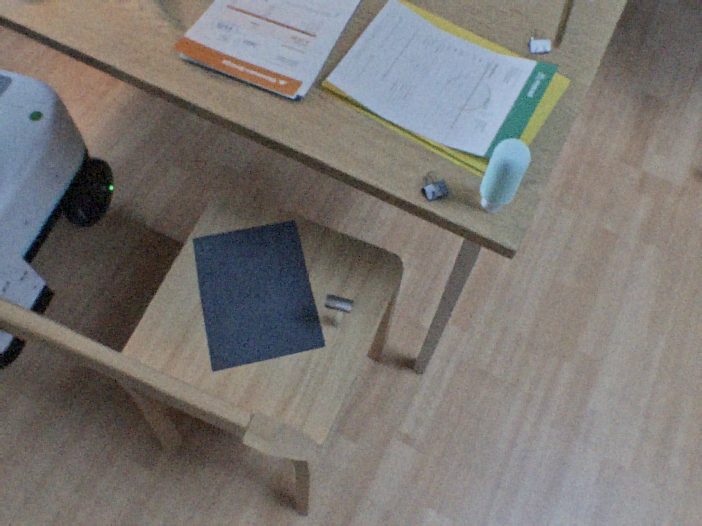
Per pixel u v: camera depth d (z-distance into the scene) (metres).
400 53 0.953
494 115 0.895
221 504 1.333
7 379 1.446
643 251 1.674
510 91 0.917
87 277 1.579
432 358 1.508
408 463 1.387
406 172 0.862
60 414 1.412
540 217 1.715
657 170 1.808
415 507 1.344
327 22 0.988
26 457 1.365
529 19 1.020
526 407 1.458
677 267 1.654
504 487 1.370
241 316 1.060
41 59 1.931
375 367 1.492
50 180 1.365
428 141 0.883
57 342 0.605
